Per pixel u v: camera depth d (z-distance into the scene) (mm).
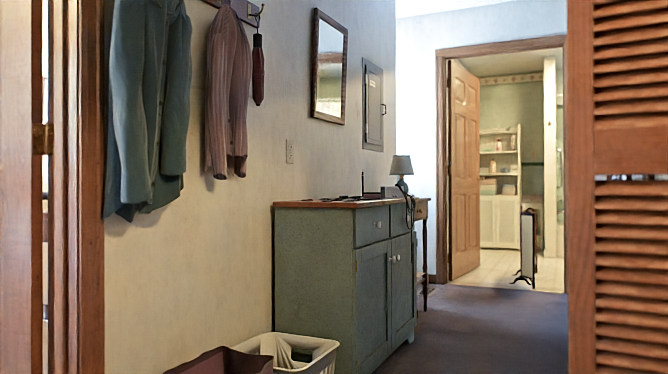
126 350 1495
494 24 4310
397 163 3480
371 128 3348
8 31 1397
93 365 1375
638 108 1041
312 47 2608
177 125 1513
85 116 1358
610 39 1068
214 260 1872
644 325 1034
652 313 1040
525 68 6724
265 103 2196
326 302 2097
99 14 1394
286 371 1698
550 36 4110
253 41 2026
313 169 2611
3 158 1403
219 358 1751
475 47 4362
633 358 1052
